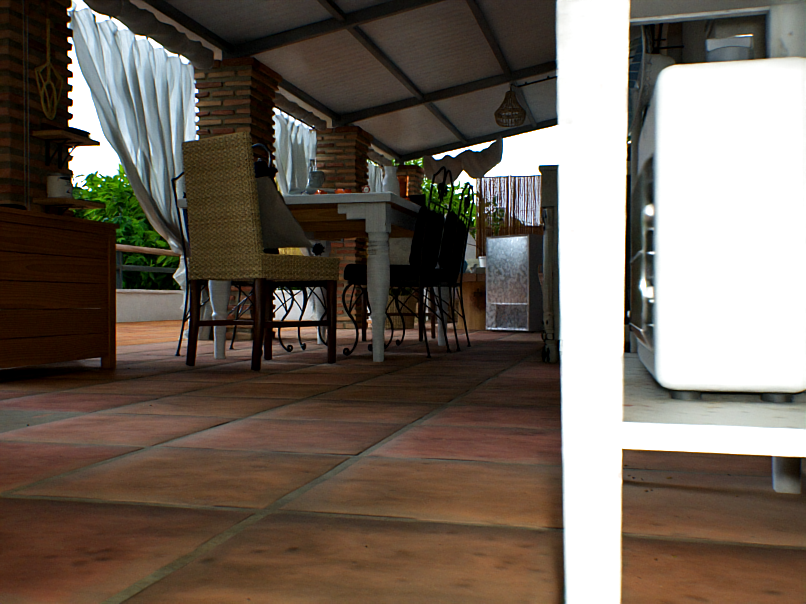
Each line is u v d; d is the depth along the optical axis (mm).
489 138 10896
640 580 873
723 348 684
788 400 692
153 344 5551
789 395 693
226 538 1030
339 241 5560
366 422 2000
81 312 3391
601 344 571
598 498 573
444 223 5029
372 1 6048
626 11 564
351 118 8755
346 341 5909
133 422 1997
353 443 1698
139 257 12432
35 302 3131
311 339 6233
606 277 570
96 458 1545
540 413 2158
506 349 4955
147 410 2222
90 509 1172
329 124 9044
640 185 759
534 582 867
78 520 1114
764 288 677
